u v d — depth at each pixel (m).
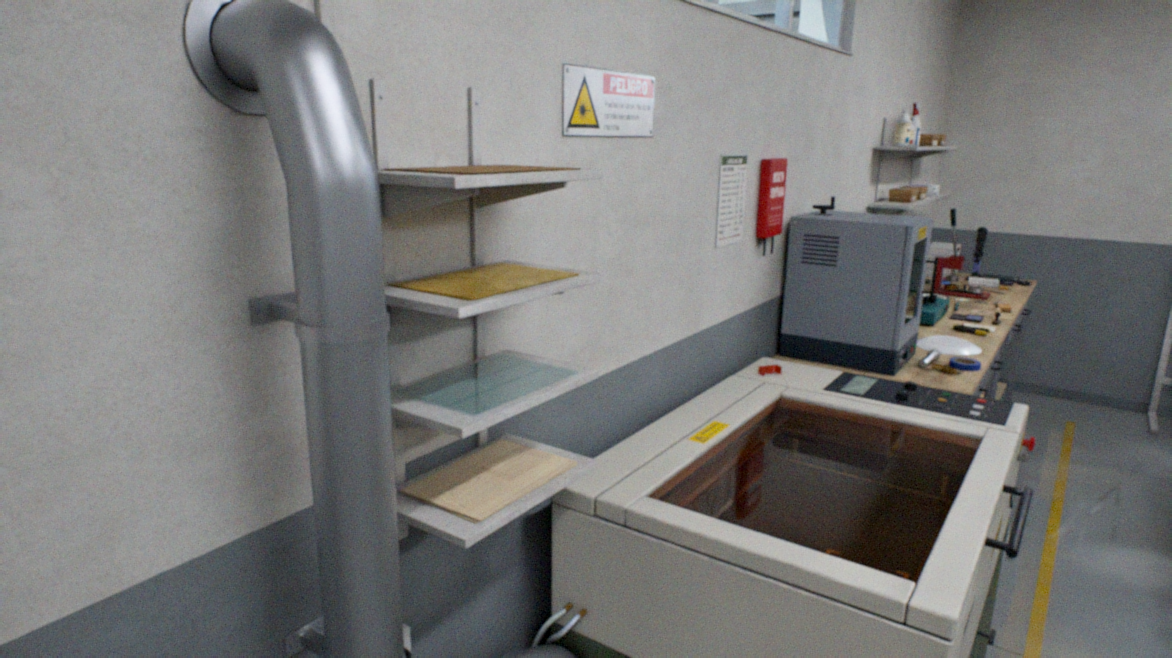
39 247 0.909
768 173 2.710
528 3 1.562
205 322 1.095
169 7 0.988
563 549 1.753
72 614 1.006
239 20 0.992
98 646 1.041
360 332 1.037
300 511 1.287
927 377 2.870
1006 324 3.721
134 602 1.073
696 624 1.575
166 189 1.021
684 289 2.371
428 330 1.471
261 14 0.981
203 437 1.120
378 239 1.050
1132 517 3.673
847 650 1.387
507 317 1.666
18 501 0.933
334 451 1.072
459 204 1.488
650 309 2.207
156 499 1.076
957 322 3.749
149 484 1.064
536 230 1.703
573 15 1.692
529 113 1.620
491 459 1.548
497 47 1.507
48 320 0.929
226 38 1.007
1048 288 5.277
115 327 0.994
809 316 3.021
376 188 1.036
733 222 2.591
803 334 3.050
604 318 2.003
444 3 1.375
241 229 1.119
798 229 2.975
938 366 2.950
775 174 2.751
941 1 4.737
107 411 1.002
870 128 3.847
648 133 2.035
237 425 1.163
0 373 0.896
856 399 2.322
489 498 1.382
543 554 1.937
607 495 1.681
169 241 1.035
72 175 0.926
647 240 2.129
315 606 1.346
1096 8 4.815
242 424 1.170
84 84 0.921
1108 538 3.475
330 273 1.007
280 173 1.157
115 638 1.059
